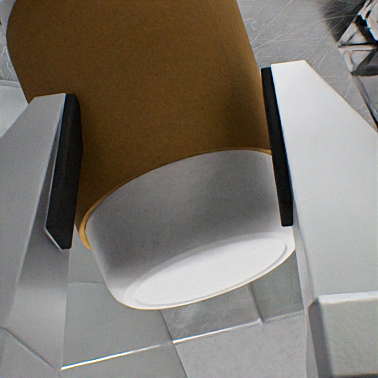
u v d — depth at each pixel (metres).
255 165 0.109
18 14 0.128
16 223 0.087
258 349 0.471
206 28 0.117
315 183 0.083
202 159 0.104
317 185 0.083
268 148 0.112
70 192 0.100
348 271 0.072
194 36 0.115
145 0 0.115
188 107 0.107
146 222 0.102
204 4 0.121
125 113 0.107
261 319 0.393
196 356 0.454
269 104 0.099
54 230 0.092
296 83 0.100
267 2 0.206
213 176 0.103
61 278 0.096
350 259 0.073
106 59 0.111
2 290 0.079
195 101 0.108
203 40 0.115
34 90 0.125
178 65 0.110
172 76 0.109
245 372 0.458
